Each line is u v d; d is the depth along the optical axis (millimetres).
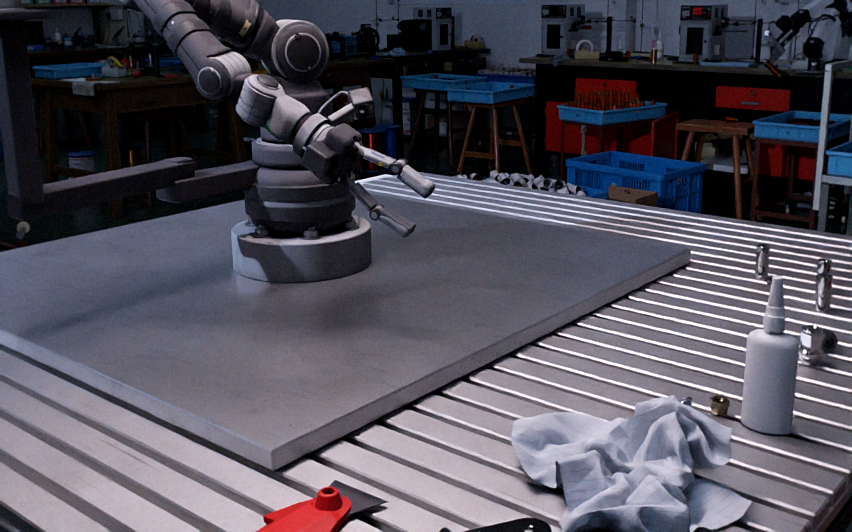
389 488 680
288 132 943
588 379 860
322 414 749
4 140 865
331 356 868
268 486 678
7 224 5184
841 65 3689
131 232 1326
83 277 1117
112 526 641
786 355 731
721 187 5996
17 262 1182
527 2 7668
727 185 6055
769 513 638
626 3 6955
